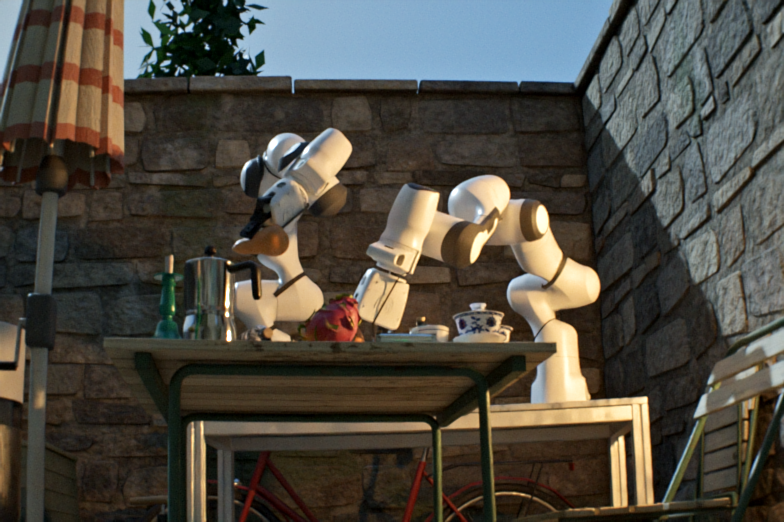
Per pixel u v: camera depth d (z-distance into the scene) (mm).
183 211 4473
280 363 1600
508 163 4667
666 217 3583
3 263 4349
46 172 2213
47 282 2164
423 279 4464
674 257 3500
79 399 4200
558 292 2658
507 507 4207
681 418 3431
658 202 3668
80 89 2207
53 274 4346
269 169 2649
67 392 4192
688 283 3372
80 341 4275
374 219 4542
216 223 4482
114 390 4217
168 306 1585
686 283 3380
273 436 2814
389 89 4699
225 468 2789
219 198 4515
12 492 2333
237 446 2801
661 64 3623
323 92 4705
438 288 4470
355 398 1950
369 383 1792
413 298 4438
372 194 4567
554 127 4733
